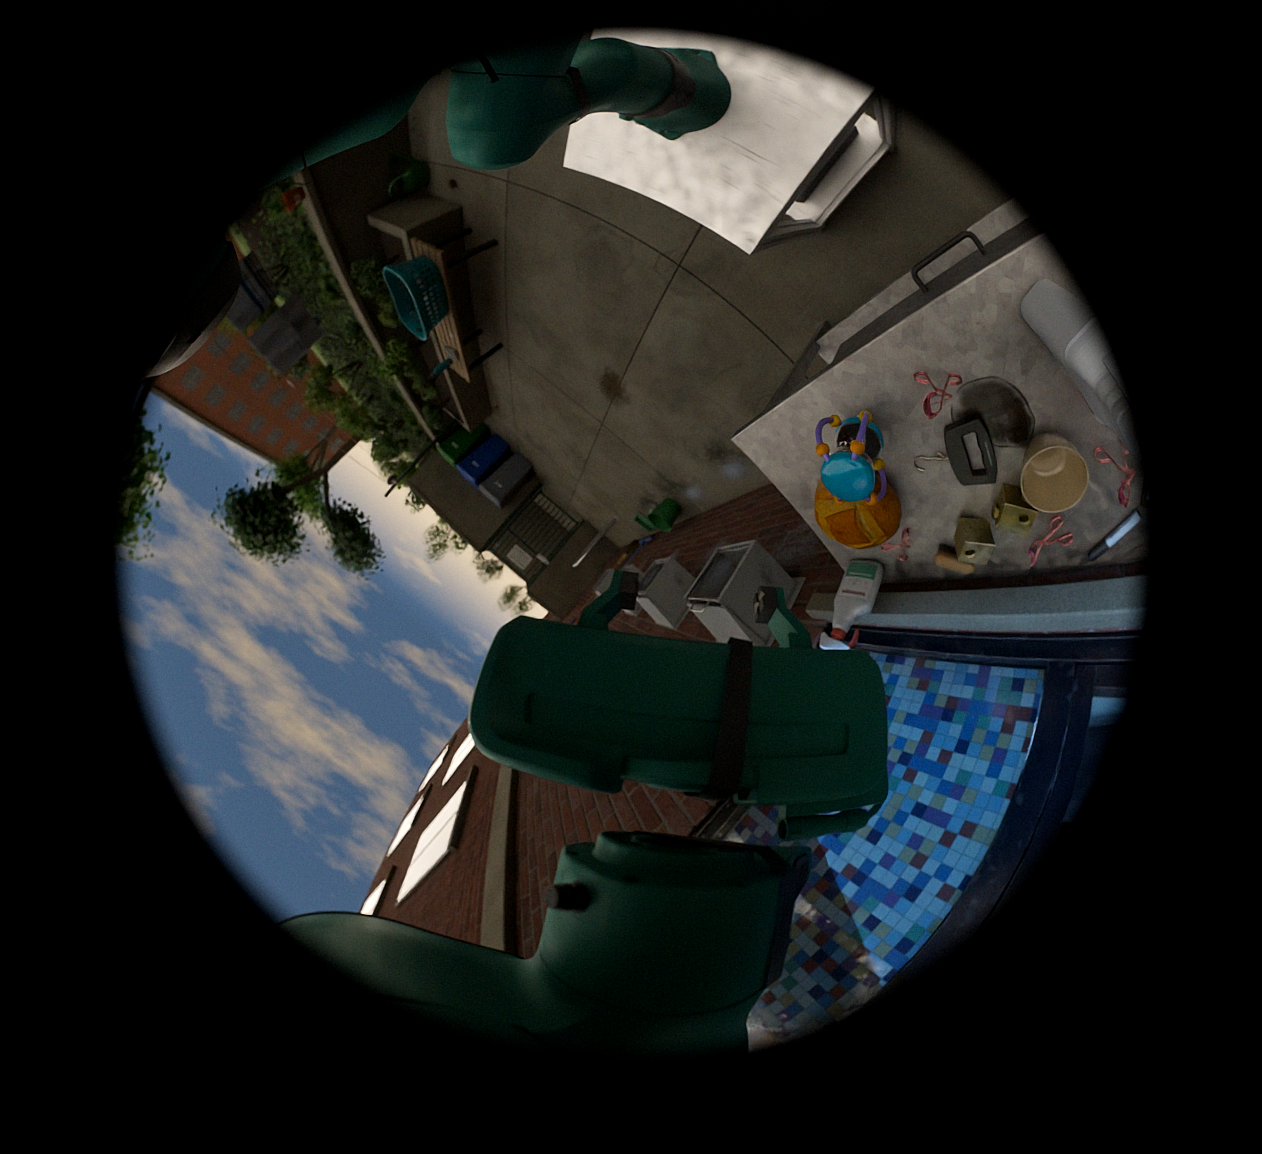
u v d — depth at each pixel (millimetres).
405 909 931
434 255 1041
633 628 2096
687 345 1380
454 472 4852
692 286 1060
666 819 673
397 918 845
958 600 400
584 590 5324
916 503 421
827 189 359
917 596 507
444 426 4146
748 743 103
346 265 1020
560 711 116
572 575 5293
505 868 837
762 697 115
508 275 1515
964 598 388
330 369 2055
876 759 86
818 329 841
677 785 94
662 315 1295
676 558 2416
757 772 93
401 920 803
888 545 539
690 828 593
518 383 2797
